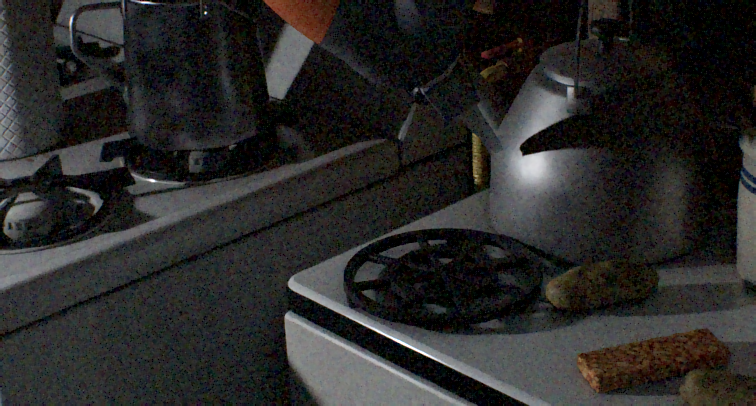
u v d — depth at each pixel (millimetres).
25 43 1514
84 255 1277
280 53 1690
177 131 1447
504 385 1066
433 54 1019
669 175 1215
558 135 1225
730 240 1283
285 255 1446
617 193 1208
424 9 911
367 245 1307
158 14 1406
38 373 1262
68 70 1873
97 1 1977
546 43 1715
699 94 1562
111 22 1942
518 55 1515
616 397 1040
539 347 1116
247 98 1465
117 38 1922
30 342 1246
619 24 1249
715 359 1066
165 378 1374
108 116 1674
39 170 1429
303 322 1246
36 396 1267
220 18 1418
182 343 1378
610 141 1209
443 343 1129
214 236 1370
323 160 1471
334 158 1475
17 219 1372
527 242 1262
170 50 1417
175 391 1388
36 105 1546
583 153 1213
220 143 1456
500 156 1281
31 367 1255
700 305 1168
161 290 1340
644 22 1460
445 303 1175
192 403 1409
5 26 1492
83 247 1294
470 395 1092
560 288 1155
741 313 1152
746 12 1480
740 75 1512
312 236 1467
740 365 1074
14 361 1239
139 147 1508
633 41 1312
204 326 1393
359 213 1508
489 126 1220
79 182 1409
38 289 1238
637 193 1209
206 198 1427
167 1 1398
